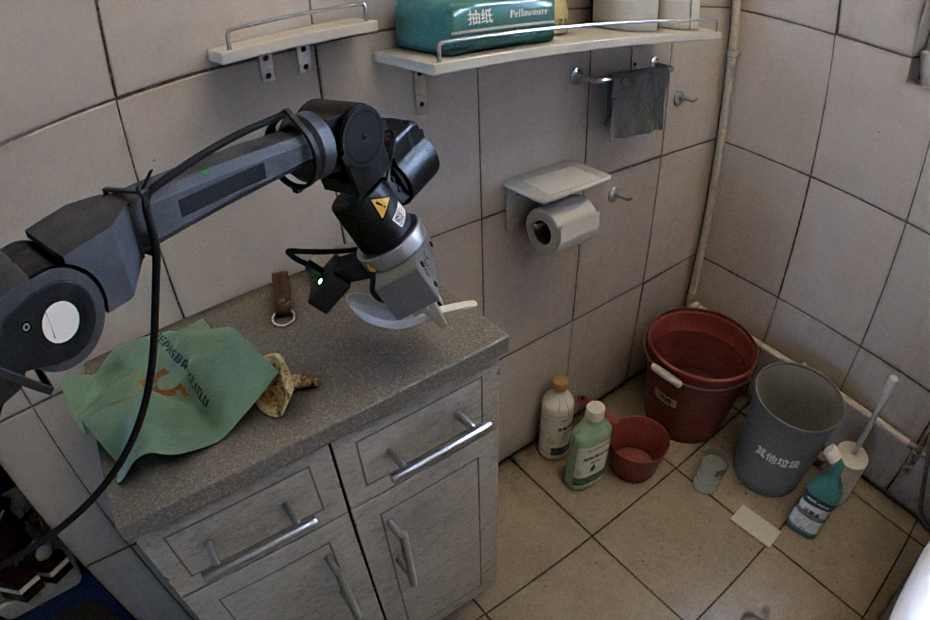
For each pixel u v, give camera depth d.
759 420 1.153
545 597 1.089
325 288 0.535
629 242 1.257
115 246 0.278
